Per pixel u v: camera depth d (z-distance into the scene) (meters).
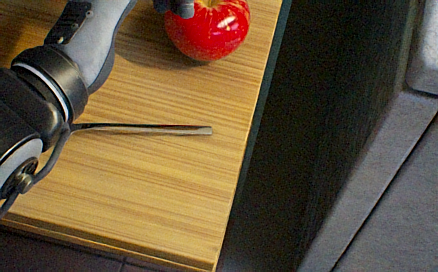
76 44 0.689
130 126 0.807
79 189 0.791
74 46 0.688
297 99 1.746
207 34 0.792
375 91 1.011
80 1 0.713
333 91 1.631
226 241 1.620
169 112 0.828
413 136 0.935
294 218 1.648
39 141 0.659
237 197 1.545
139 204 0.790
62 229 0.787
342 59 1.601
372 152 0.991
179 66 0.848
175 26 0.801
